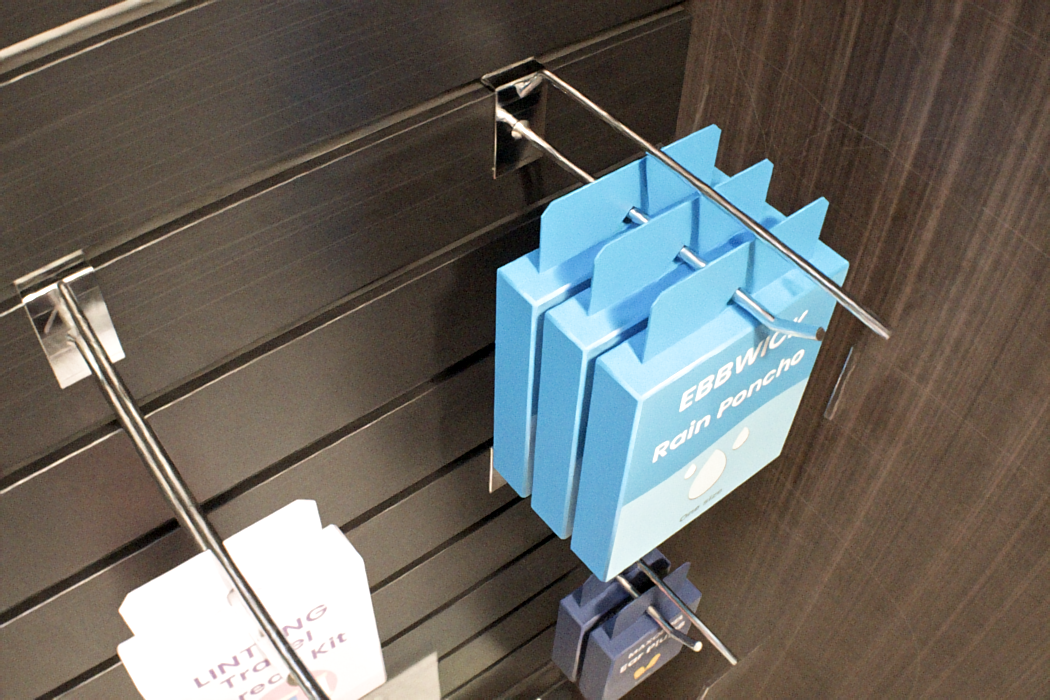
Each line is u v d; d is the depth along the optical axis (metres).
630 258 0.327
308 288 0.379
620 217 0.358
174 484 0.238
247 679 0.268
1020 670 0.424
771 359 0.360
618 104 0.430
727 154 0.449
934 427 0.413
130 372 0.345
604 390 0.325
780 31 0.389
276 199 0.341
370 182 0.366
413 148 0.369
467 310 0.453
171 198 0.312
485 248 0.433
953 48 0.325
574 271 0.349
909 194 0.372
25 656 0.398
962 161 0.344
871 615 0.508
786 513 0.534
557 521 0.405
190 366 0.363
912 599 0.473
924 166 0.360
